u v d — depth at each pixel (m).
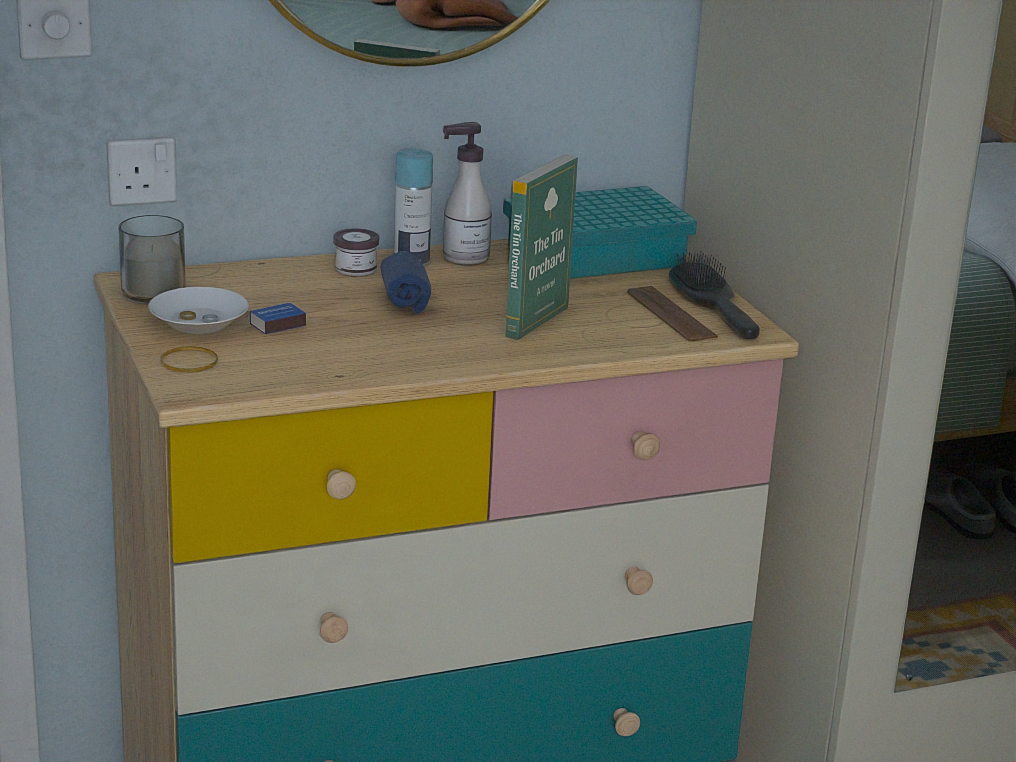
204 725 2.236
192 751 2.245
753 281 2.503
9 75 2.284
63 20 2.256
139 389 2.223
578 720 2.439
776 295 2.447
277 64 2.399
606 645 2.409
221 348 2.202
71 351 2.456
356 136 2.477
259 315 2.255
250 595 2.186
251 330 2.255
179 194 2.422
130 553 2.437
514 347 2.247
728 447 2.347
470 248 2.479
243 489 2.126
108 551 2.593
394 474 2.189
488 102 2.525
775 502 2.510
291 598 2.208
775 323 2.457
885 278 2.193
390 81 2.463
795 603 2.486
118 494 2.485
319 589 2.217
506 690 2.377
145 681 2.430
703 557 2.404
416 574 2.257
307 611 2.223
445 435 2.193
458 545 2.262
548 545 2.309
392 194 2.529
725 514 2.389
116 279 2.385
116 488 2.497
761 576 2.571
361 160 2.493
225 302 2.299
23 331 2.422
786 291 2.420
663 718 2.490
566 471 2.274
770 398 2.340
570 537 2.316
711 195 2.593
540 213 2.236
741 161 2.499
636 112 2.611
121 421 2.389
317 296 2.365
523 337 2.276
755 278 2.497
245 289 2.375
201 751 2.249
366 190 2.513
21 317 2.413
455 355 2.216
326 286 2.398
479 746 2.398
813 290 2.354
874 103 2.176
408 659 2.303
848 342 2.287
